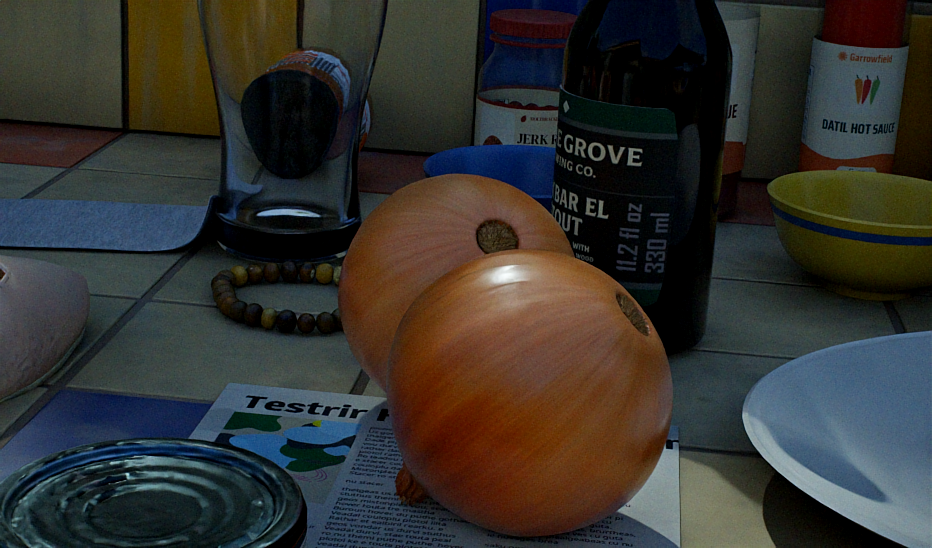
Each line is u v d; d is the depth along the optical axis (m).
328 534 0.474
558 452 0.436
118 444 0.449
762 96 0.909
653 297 0.620
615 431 0.440
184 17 0.940
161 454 0.450
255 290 0.692
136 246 0.737
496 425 0.435
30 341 0.564
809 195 0.769
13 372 0.559
